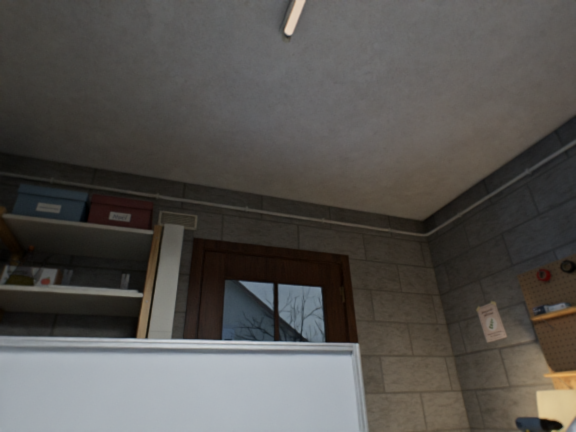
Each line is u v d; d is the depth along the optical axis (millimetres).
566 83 1701
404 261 2665
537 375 1903
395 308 2450
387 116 1851
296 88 1668
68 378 852
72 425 815
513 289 2098
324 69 1580
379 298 2440
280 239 2374
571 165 1887
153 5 1305
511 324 2080
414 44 1487
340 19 1379
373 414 2069
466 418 2266
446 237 2656
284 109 1781
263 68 1563
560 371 1773
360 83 1656
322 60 1539
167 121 1824
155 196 2172
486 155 2176
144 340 924
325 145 2037
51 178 1996
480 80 1666
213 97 1697
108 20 1349
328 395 1039
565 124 1945
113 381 879
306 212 2549
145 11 1324
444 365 2384
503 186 2227
